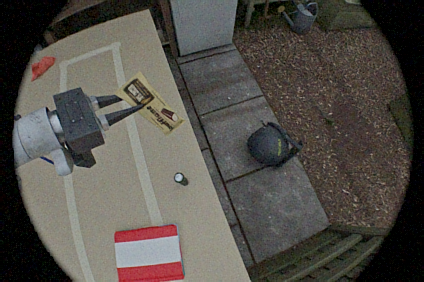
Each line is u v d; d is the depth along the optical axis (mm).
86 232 530
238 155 1391
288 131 1483
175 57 1743
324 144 1449
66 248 505
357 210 1262
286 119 1522
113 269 495
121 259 482
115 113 299
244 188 1306
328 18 1852
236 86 1619
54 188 574
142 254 490
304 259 993
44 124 222
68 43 827
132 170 608
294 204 1272
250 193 1294
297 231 1205
